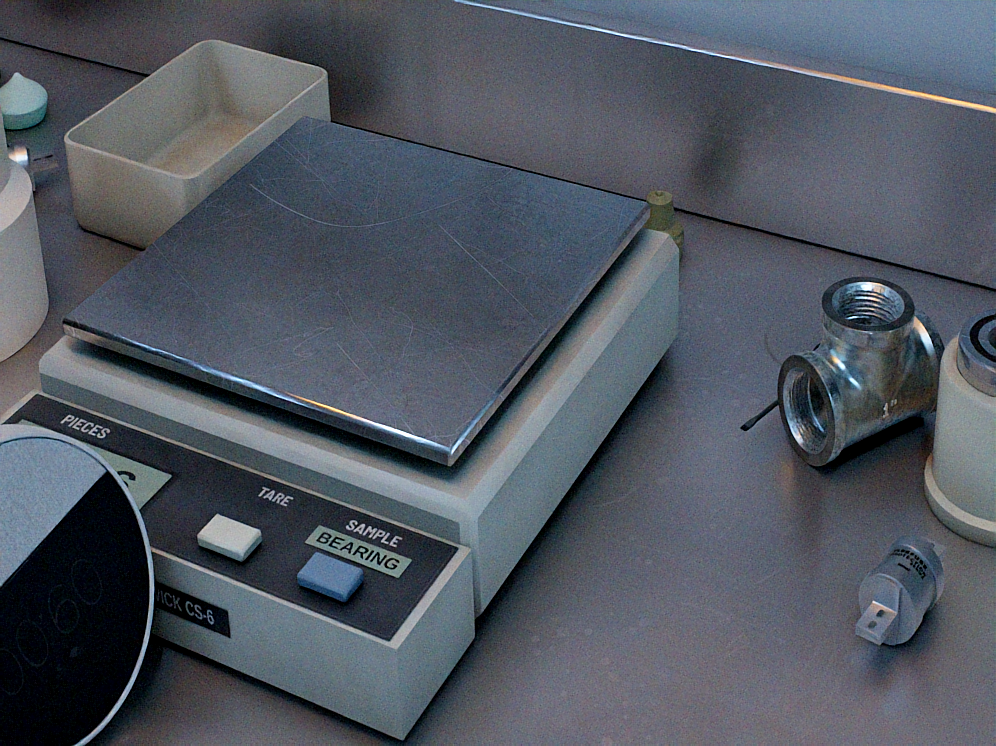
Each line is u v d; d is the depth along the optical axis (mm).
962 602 812
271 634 767
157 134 1173
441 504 783
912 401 896
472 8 1122
